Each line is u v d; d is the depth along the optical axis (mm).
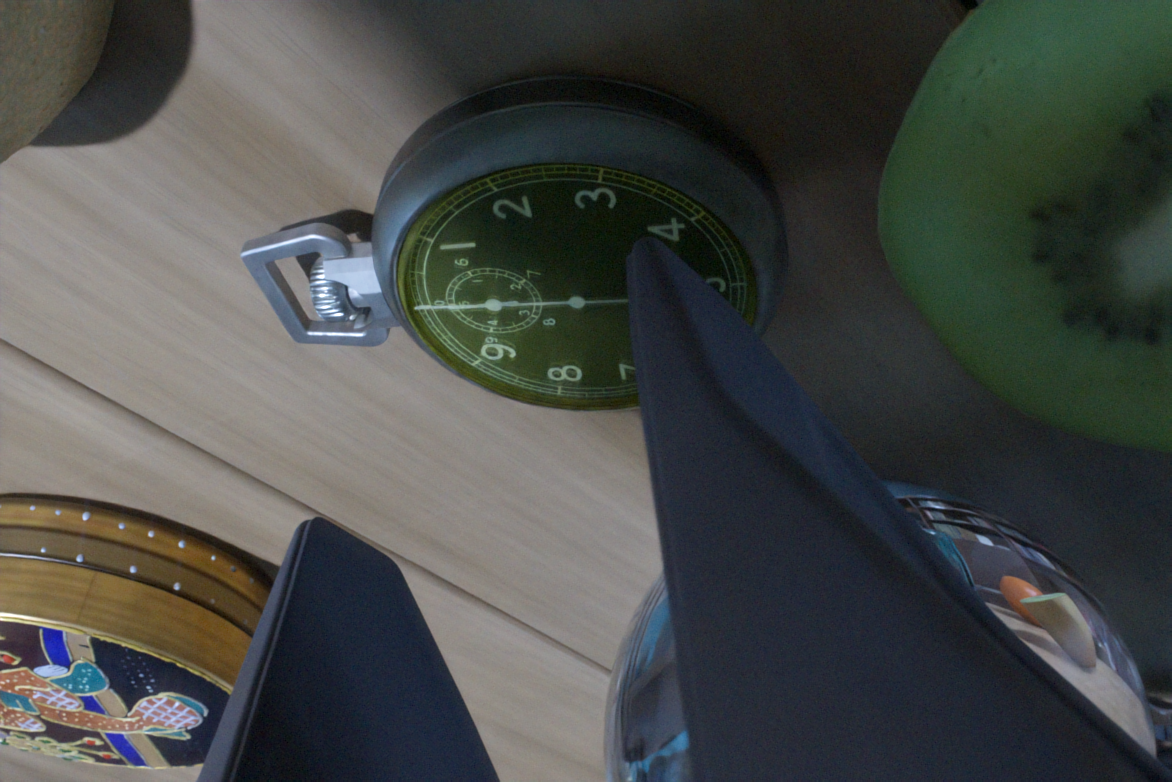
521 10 115
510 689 260
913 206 100
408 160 122
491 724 278
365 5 115
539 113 115
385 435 178
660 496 71
